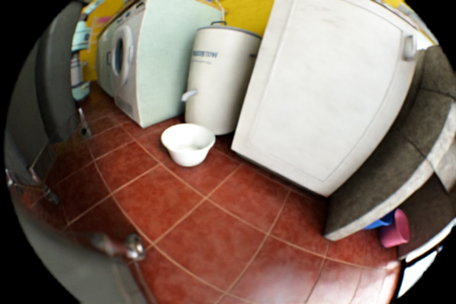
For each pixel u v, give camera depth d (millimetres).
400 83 162
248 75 599
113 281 63
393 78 170
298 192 569
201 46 470
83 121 452
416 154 147
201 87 586
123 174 444
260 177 606
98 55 831
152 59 517
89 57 1086
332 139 364
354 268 242
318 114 355
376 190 268
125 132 653
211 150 690
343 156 365
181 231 345
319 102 337
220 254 310
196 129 639
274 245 357
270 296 199
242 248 338
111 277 67
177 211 398
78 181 324
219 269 268
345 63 240
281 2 209
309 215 472
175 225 357
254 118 471
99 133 587
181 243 312
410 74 122
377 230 390
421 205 249
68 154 387
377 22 98
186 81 807
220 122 710
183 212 401
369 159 387
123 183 414
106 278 56
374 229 399
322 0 147
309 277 249
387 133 315
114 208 323
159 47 498
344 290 163
